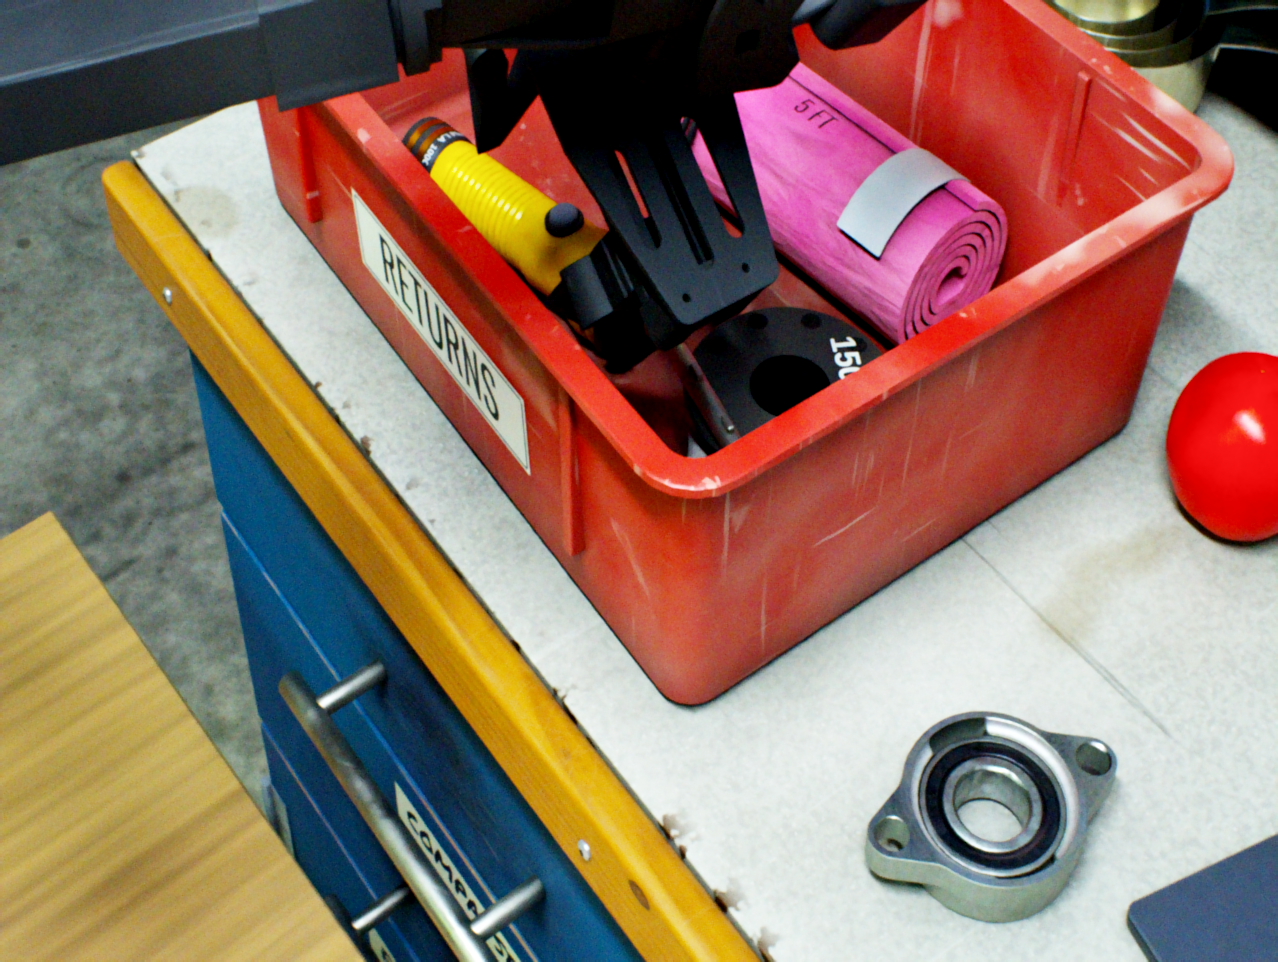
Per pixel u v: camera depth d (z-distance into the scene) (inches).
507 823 30.26
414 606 27.56
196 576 76.59
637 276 23.83
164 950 31.82
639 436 22.61
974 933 23.56
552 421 25.21
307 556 34.25
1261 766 25.26
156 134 95.87
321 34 18.61
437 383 28.89
